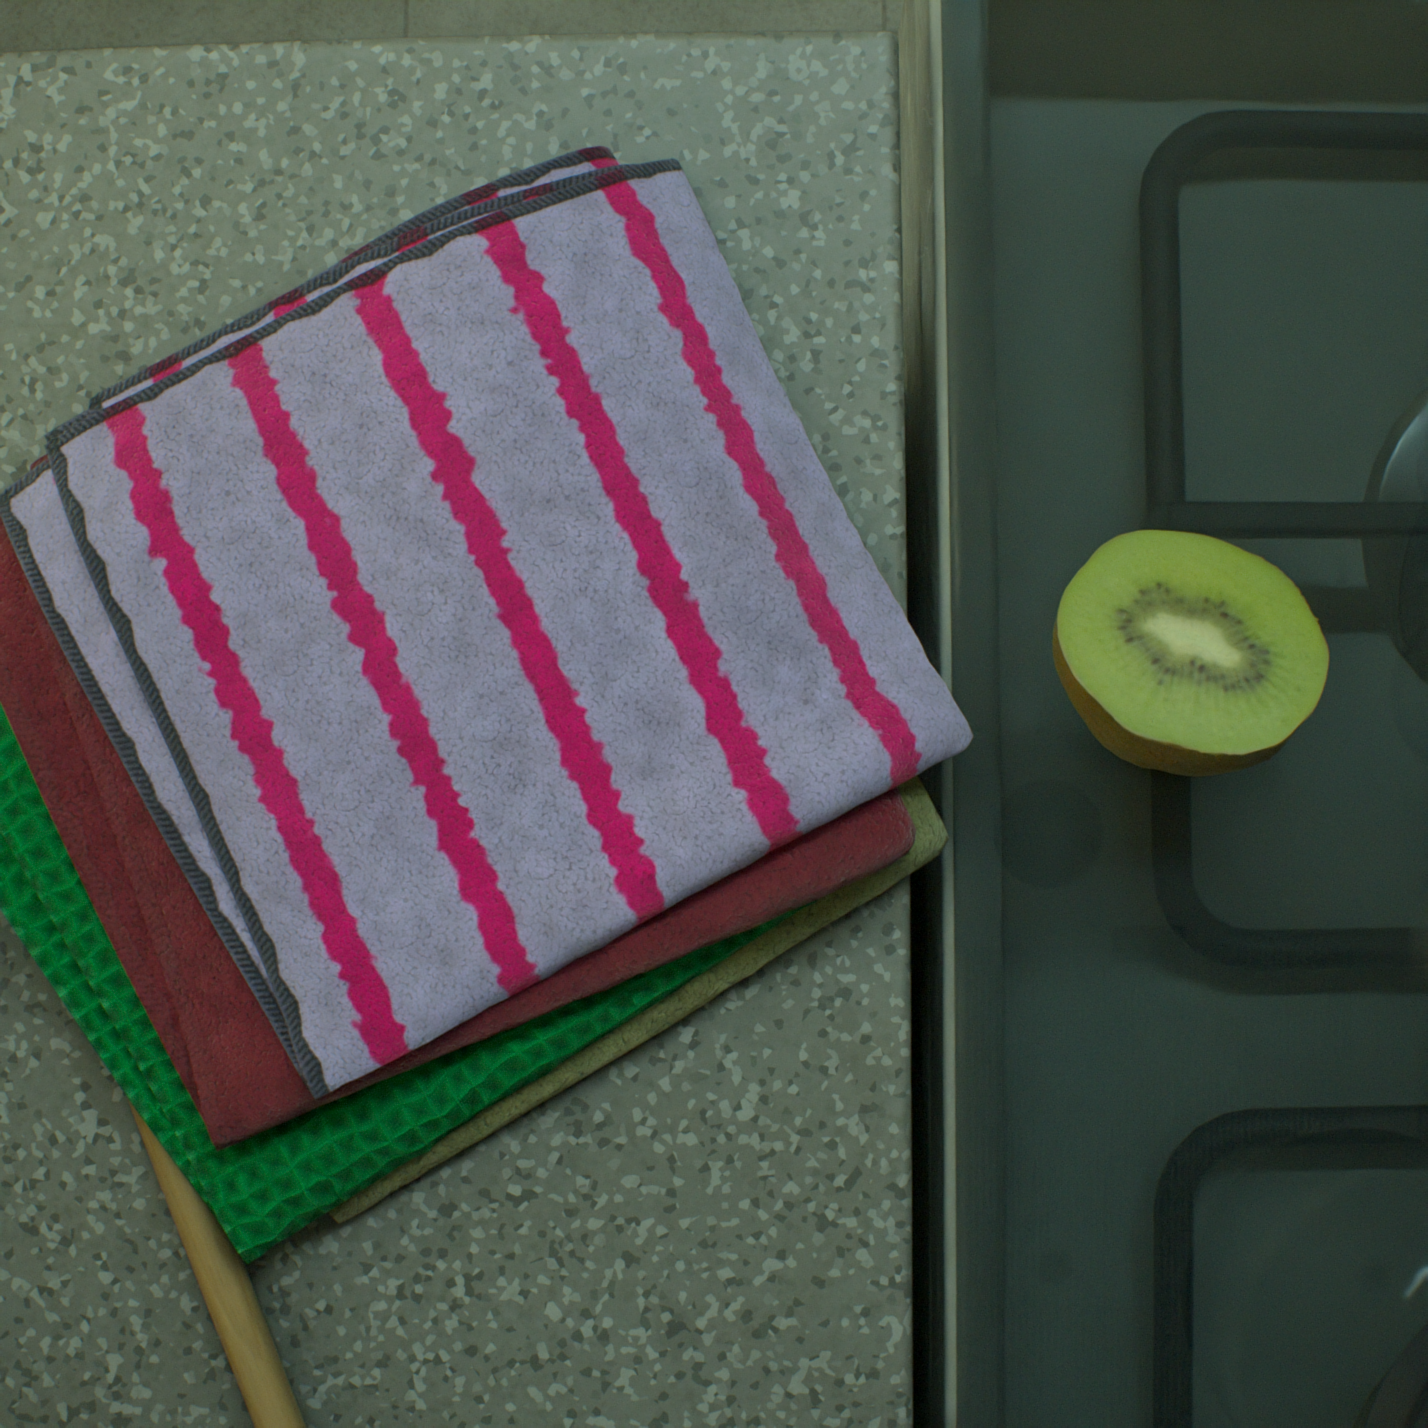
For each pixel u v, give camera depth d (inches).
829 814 19.39
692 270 20.39
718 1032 20.75
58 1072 20.77
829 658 19.81
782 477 20.24
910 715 19.74
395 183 21.03
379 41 21.10
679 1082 20.74
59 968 20.07
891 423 20.93
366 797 19.44
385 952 19.37
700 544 19.66
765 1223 20.69
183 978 19.80
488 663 19.47
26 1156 20.74
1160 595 19.73
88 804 19.91
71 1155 20.74
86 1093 20.76
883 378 20.95
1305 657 19.54
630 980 19.98
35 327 21.01
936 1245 21.95
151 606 19.51
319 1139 20.03
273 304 20.08
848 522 20.50
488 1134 20.53
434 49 21.08
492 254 19.81
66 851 19.96
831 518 20.40
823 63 21.05
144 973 19.89
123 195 21.04
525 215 20.01
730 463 20.00
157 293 21.01
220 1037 19.71
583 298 19.86
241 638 19.48
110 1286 20.70
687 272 20.35
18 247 21.03
